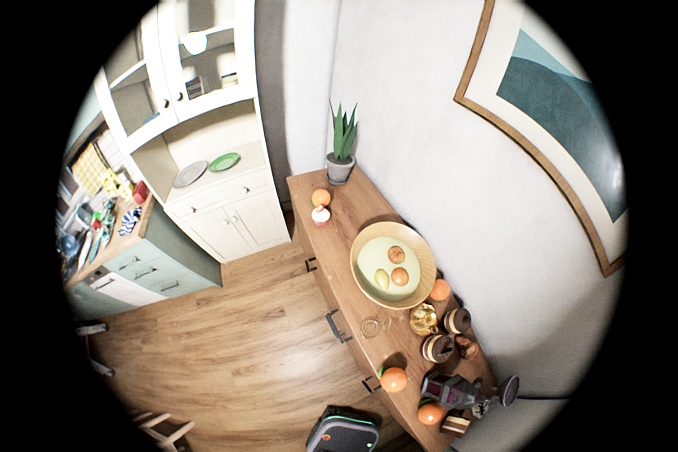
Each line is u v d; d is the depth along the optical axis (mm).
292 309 1071
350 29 404
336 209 644
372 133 661
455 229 439
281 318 1016
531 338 166
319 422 500
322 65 659
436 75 278
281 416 536
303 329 994
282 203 1483
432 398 239
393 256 475
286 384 717
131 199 375
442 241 504
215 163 689
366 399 698
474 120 260
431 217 525
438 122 361
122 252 275
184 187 579
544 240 169
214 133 666
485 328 348
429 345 328
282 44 458
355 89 622
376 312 429
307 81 719
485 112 214
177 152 581
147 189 422
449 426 140
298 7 281
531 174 175
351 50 492
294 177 735
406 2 144
